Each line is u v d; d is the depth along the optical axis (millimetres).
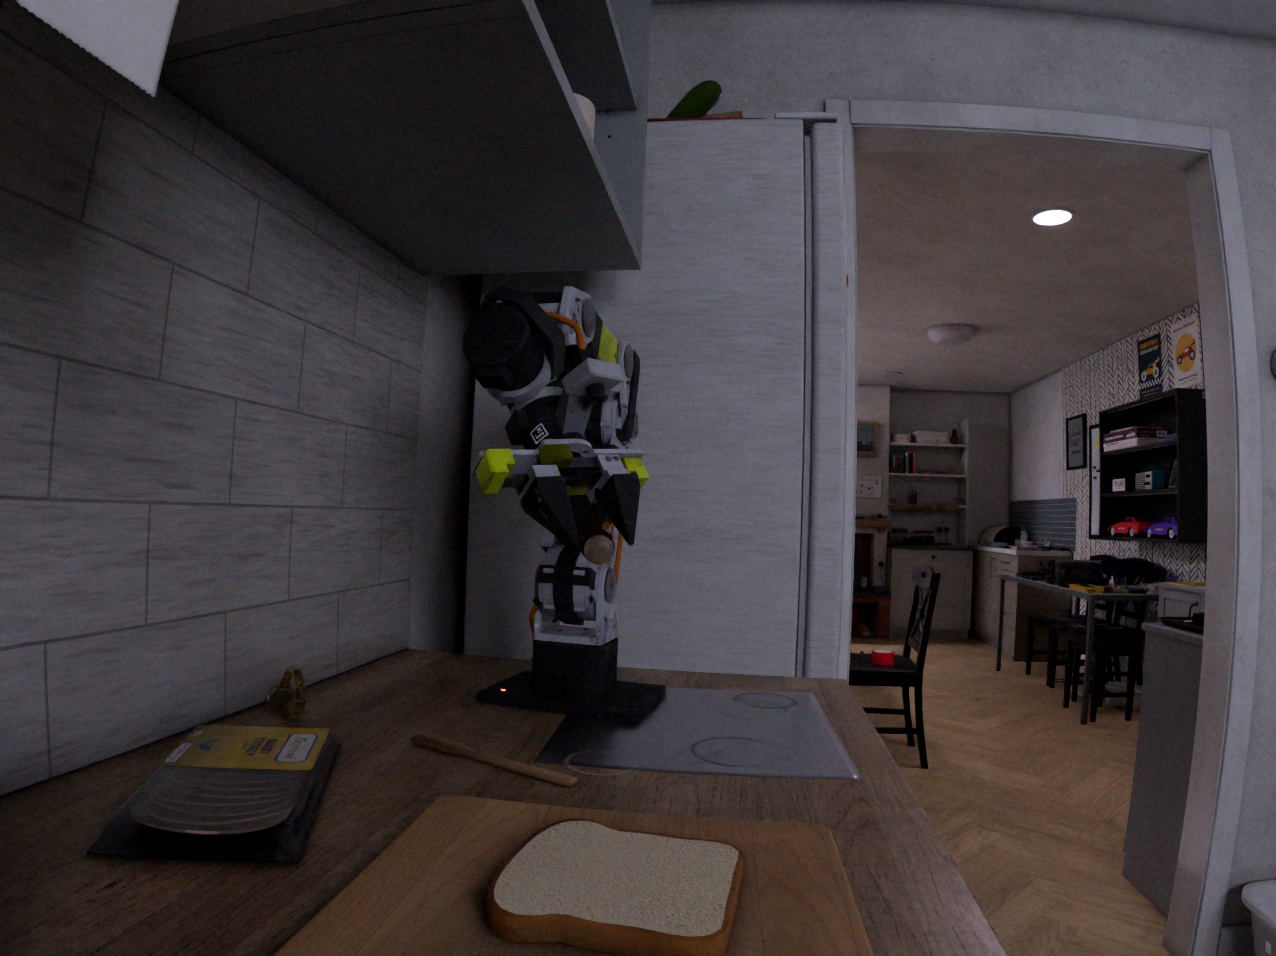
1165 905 1647
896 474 6847
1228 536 1475
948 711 3968
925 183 2655
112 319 477
